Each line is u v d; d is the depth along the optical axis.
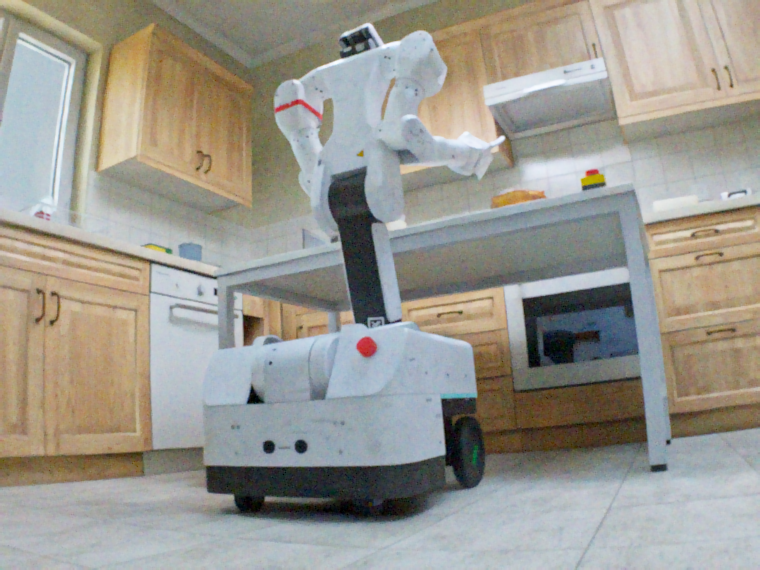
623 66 2.702
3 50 2.529
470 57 3.091
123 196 3.032
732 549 0.619
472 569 0.718
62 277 1.992
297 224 3.823
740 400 2.053
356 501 1.159
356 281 1.669
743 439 1.769
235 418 1.295
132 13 3.221
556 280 2.465
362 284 1.662
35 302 1.872
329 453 1.176
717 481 1.095
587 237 1.927
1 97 2.495
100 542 0.936
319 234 3.734
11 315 1.779
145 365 2.288
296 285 2.355
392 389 1.158
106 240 2.171
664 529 0.783
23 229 1.863
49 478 1.856
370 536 0.983
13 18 2.592
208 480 1.312
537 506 1.132
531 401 2.434
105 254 2.188
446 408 1.358
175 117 2.996
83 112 2.955
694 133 2.801
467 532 0.955
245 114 3.565
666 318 2.240
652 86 2.619
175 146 2.972
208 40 3.861
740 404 2.051
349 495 1.145
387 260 1.687
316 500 1.472
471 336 2.599
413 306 2.745
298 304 2.510
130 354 2.233
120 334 2.200
